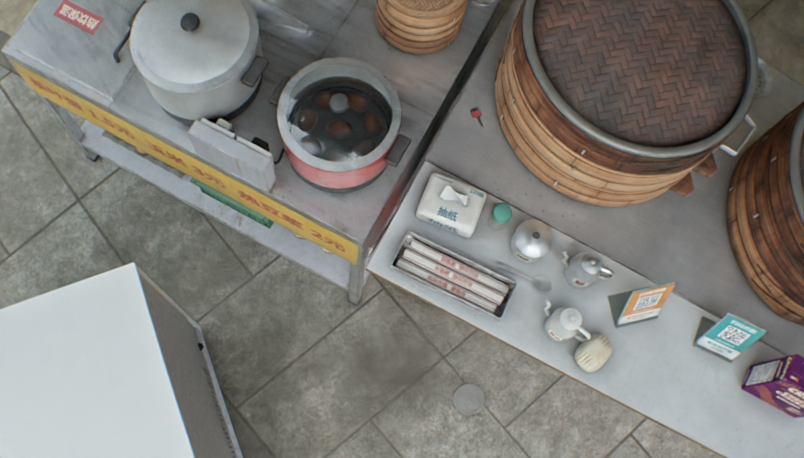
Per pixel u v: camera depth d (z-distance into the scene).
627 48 1.592
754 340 1.697
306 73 1.695
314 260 2.397
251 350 2.488
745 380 1.773
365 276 2.396
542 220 1.842
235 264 2.551
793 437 1.757
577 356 1.739
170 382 1.621
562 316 1.687
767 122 1.951
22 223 2.534
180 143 1.829
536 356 1.766
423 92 1.900
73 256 2.520
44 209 2.551
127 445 1.578
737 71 1.622
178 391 1.678
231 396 2.449
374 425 2.459
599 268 1.719
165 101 1.716
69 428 1.577
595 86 1.577
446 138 1.875
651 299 1.712
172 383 1.640
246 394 2.454
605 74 1.580
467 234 1.791
